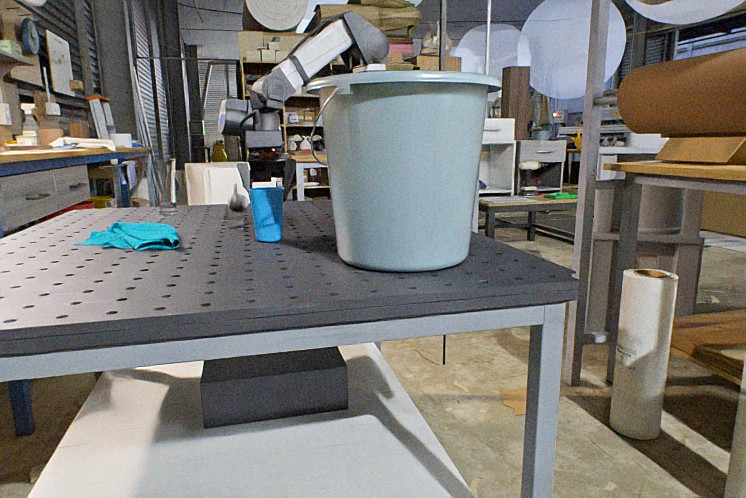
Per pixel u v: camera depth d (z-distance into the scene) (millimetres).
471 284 674
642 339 1473
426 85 652
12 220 1553
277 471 1047
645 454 1466
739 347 1555
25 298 637
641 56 13110
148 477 1033
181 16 14245
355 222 731
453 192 711
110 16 5598
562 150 4003
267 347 616
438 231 716
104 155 2747
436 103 661
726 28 13382
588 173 1707
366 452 1107
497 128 3879
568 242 4445
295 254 865
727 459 1439
